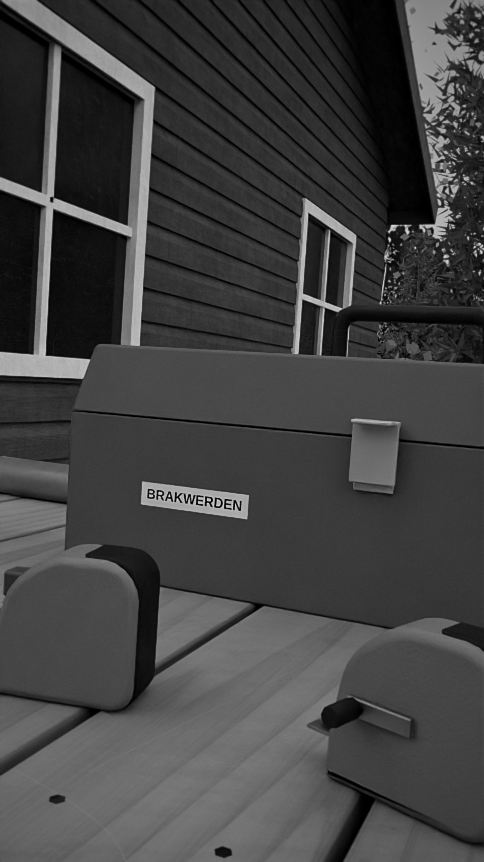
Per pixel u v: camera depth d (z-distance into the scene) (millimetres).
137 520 632
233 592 602
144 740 365
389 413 555
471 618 535
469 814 294
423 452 543
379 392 561
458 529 536
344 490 566
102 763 341
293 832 298
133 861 274
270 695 426
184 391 618
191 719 390
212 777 335
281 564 586
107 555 395
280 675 456
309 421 576
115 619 386
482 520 530
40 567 394
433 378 549
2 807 302
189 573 616
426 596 546
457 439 535
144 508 630
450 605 540
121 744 359
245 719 394
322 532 573
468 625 317
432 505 542
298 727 389
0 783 319
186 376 620
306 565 579
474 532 532
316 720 361
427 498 543
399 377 557
